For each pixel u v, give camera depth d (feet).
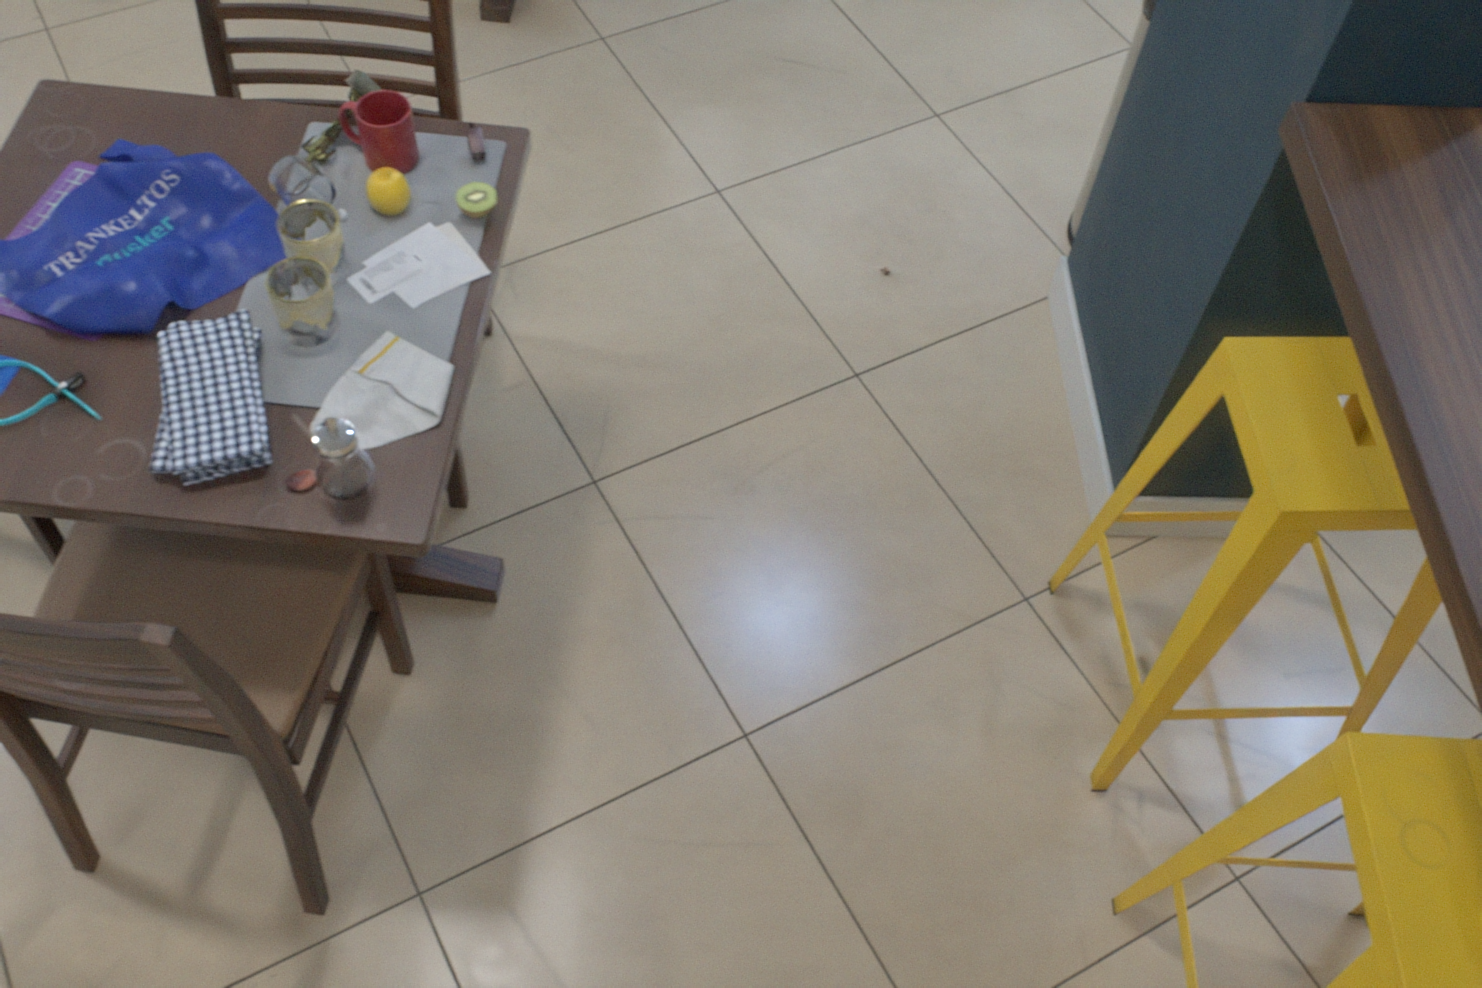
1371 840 5.225
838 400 9.516
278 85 11.051
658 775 7.920
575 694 8.181
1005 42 11.776
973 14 11.970
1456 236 5.773
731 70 11.409
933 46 11.701
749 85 11.314
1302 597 8.793
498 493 8.956
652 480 9.070
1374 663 7.065
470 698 8.136
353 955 7.280
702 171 10.733
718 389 9.521
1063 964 7.423
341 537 5.830
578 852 7.646
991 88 11.431
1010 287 10.183
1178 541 8.990
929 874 7.667
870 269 10.220
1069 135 11.151
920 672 8.369
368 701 8.095
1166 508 8.744
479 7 11.514
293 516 5.868
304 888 7.186
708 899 7.533
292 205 6.436
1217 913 7.618
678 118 11.050
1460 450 5.135
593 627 8.438
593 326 9.788
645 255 10.195
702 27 11.704
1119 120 8.742
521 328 9.747
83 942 7.254
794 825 7.791
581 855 7.637
